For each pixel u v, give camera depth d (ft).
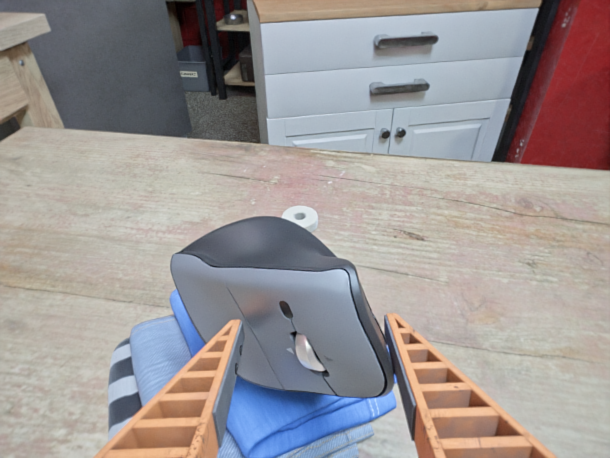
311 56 3.513
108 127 5.099
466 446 0.366
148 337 0.921
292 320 0.524
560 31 3.467
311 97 3.746
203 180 1.654
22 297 1.180
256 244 0.627
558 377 0.967
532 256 1.288
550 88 3.598
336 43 3.482
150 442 0.416
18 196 1.580
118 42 4.811
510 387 0.949
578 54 3.393
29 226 1.435
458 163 1.734
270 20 3.279
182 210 1.498
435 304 1.142
